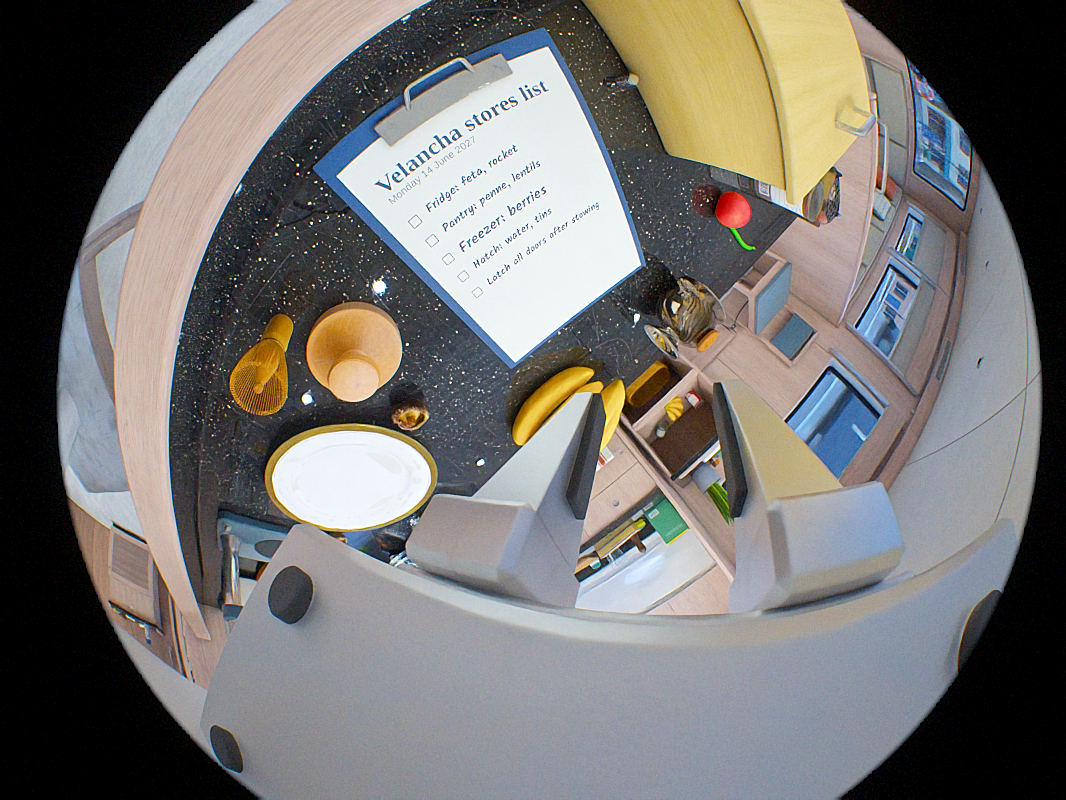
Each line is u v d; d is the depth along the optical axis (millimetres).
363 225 199
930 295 976
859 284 1435
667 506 1535
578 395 74
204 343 159
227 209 80
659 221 339
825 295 1491
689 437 1975
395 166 176
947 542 237
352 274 222
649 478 1468
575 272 335
